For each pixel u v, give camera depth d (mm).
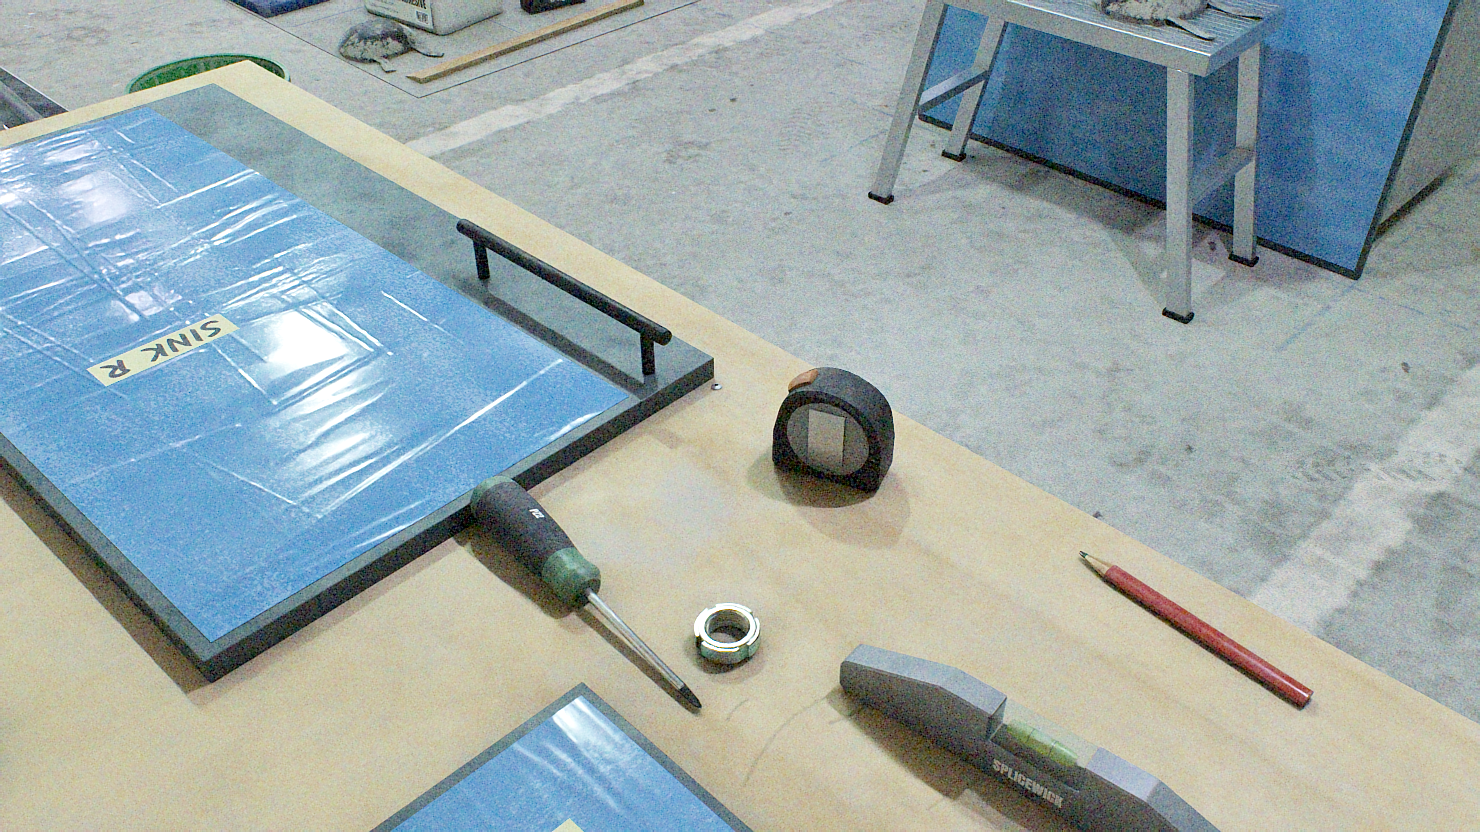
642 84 3260
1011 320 2389
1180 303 2367
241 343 931
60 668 711
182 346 927
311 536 768
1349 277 2506
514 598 753
